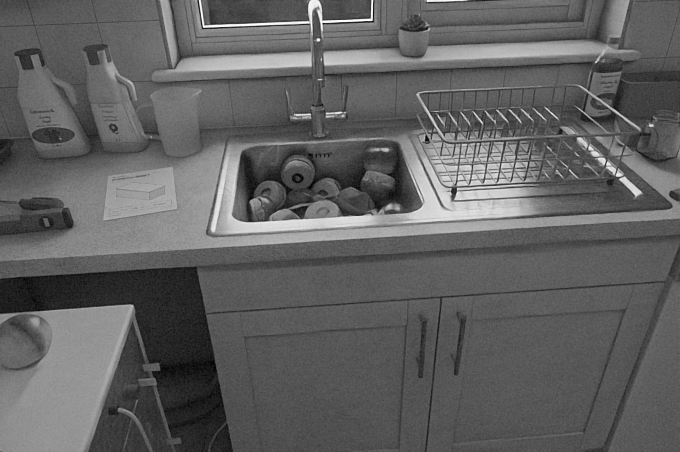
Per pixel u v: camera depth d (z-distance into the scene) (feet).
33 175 4.318
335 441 4.688
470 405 4.581
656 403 4.712
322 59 3.822
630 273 3.920
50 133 4.451
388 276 3.756
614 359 4.390
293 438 4.621
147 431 3.374
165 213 3.789
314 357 4.139
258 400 4.339
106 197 3.988
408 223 3.599
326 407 4.448
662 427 4.901
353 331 4.030
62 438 2.511
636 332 4.246
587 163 4.306
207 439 5.760
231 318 3.840
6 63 4.596
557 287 3.934
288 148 4.744
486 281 3.850
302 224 3.620
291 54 5.043
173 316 6.220
